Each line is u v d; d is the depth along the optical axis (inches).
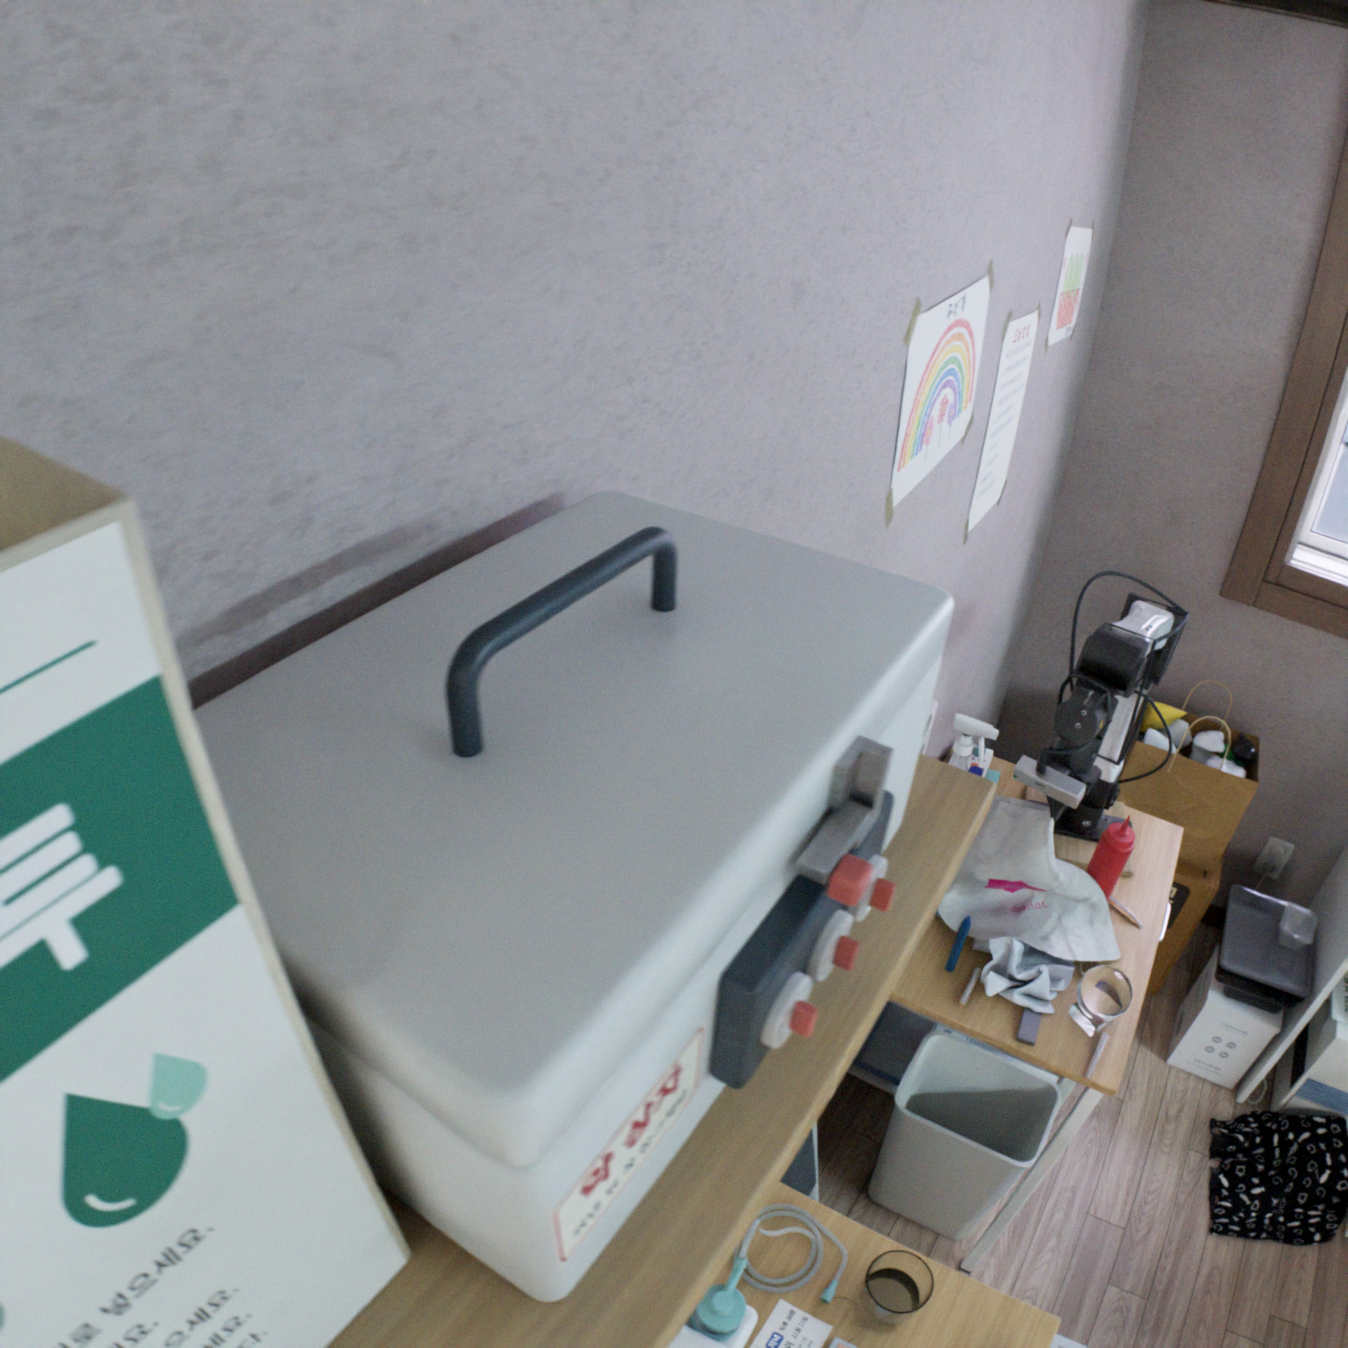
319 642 11.61
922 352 31.98
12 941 4.15
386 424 12.55
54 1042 4.52
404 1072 7.04
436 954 7.52
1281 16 50.71
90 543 3.99
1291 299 60.62
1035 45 33.21
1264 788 79.65
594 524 14.93
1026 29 31.53
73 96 7.09
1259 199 58.51
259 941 5.88
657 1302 9.07
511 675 11.14
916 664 12.44
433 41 10.53
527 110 12.46
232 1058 5.92
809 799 9.95
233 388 10.20
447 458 13.86
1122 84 53.50
